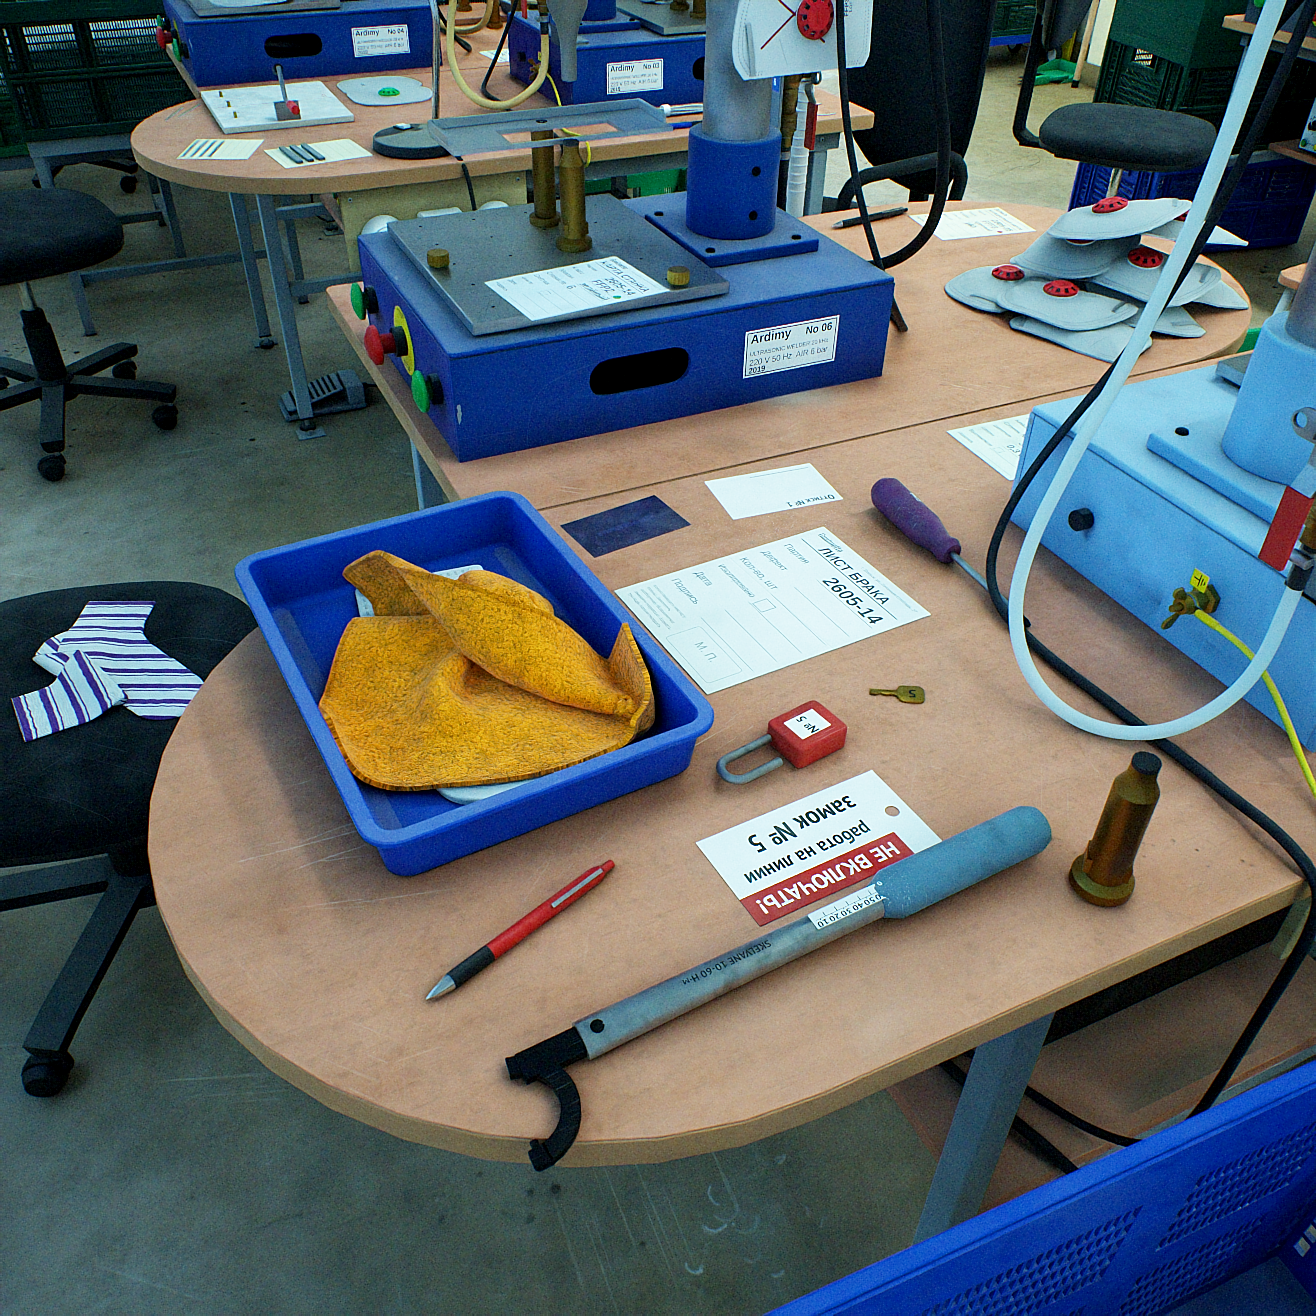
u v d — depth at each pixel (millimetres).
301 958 672
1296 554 736
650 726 809
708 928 693
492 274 1160
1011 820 718
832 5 1124
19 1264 1252
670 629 919
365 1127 1379
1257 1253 787
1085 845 749
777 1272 1257
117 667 1367
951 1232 546
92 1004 1504
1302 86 3434
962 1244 542
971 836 709
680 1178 1336
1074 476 965
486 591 817
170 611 1462
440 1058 624
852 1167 1349
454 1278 1247
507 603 817
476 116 1197
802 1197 1321
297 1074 624
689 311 1135
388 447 2655
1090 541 967
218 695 851
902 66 2455
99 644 1392
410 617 863
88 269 3468
